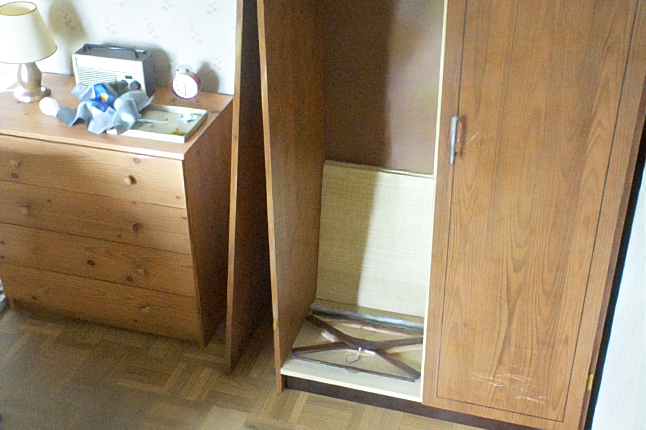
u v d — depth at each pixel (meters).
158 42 3.142
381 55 2.886
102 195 2.981
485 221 2.438
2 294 3.494
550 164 2.295
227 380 3.107
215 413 2.978
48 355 3.232
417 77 2.888
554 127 2.241
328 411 2.975
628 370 1.919
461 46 2.205
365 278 3.211
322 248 3.224
